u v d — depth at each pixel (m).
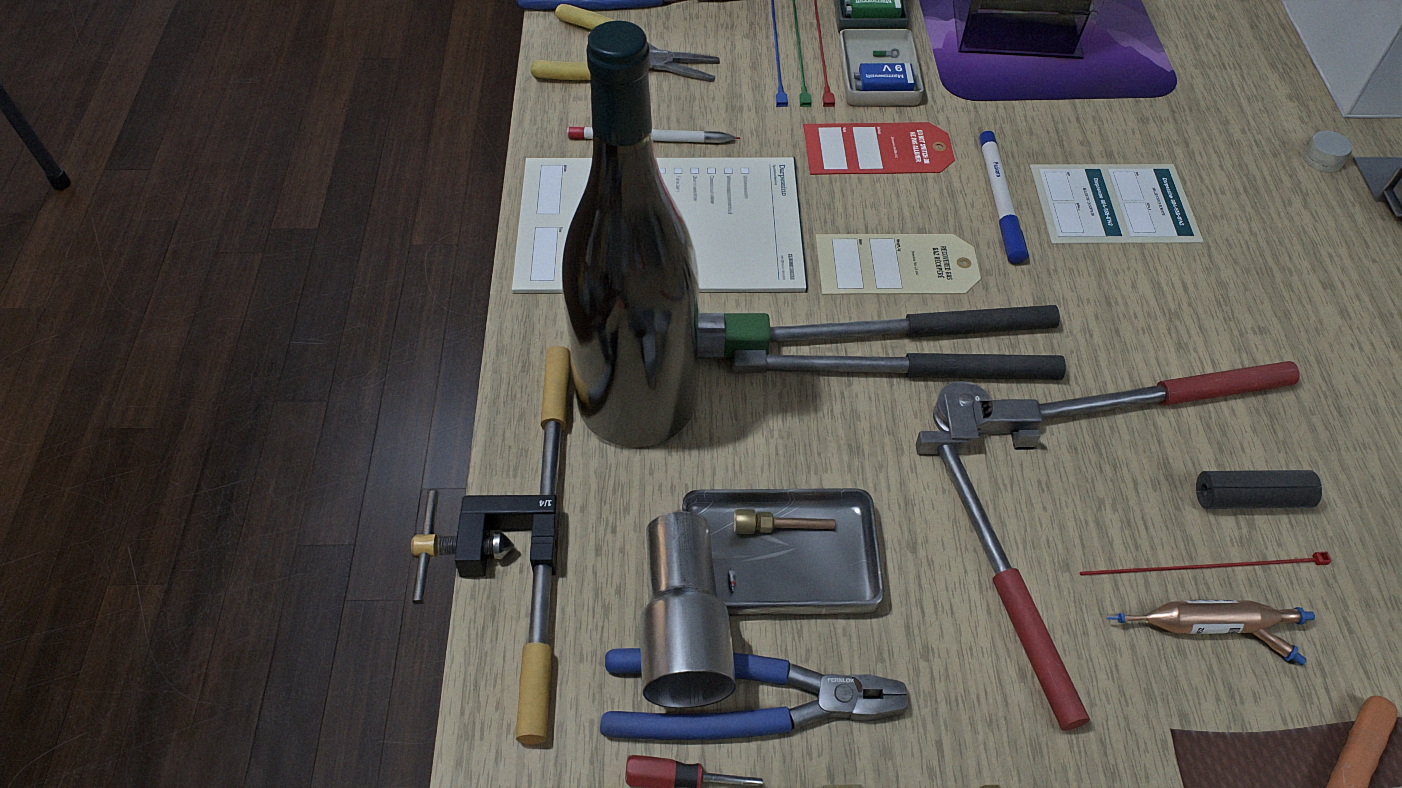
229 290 1.859
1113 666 0.652
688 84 0.955
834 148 0.909
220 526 1.598
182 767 1.397
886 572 0.685
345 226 1.949
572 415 0.751
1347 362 0.787
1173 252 0.847
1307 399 0.768
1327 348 0.794
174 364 1.767
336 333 1.808
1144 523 0.708
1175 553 0.696
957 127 0.928
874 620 0.667
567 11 0.987
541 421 0.730
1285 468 0.734
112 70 2.188
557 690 0.639
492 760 0.615
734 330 0.760
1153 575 0.687
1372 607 0.676
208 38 2.250
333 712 1.441
